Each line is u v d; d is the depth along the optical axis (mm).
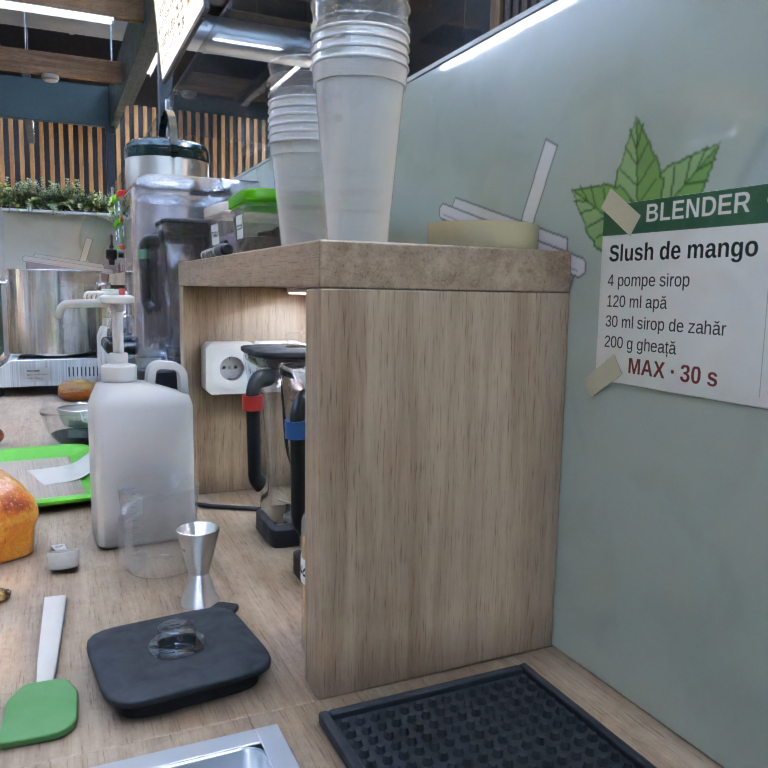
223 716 585
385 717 581
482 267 625
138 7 3730
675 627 568
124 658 626
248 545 976
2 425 1763
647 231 578
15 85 5684
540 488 681
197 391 1187
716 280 519
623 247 603
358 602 615
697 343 537
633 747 554
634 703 613
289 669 660
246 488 1242
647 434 588
